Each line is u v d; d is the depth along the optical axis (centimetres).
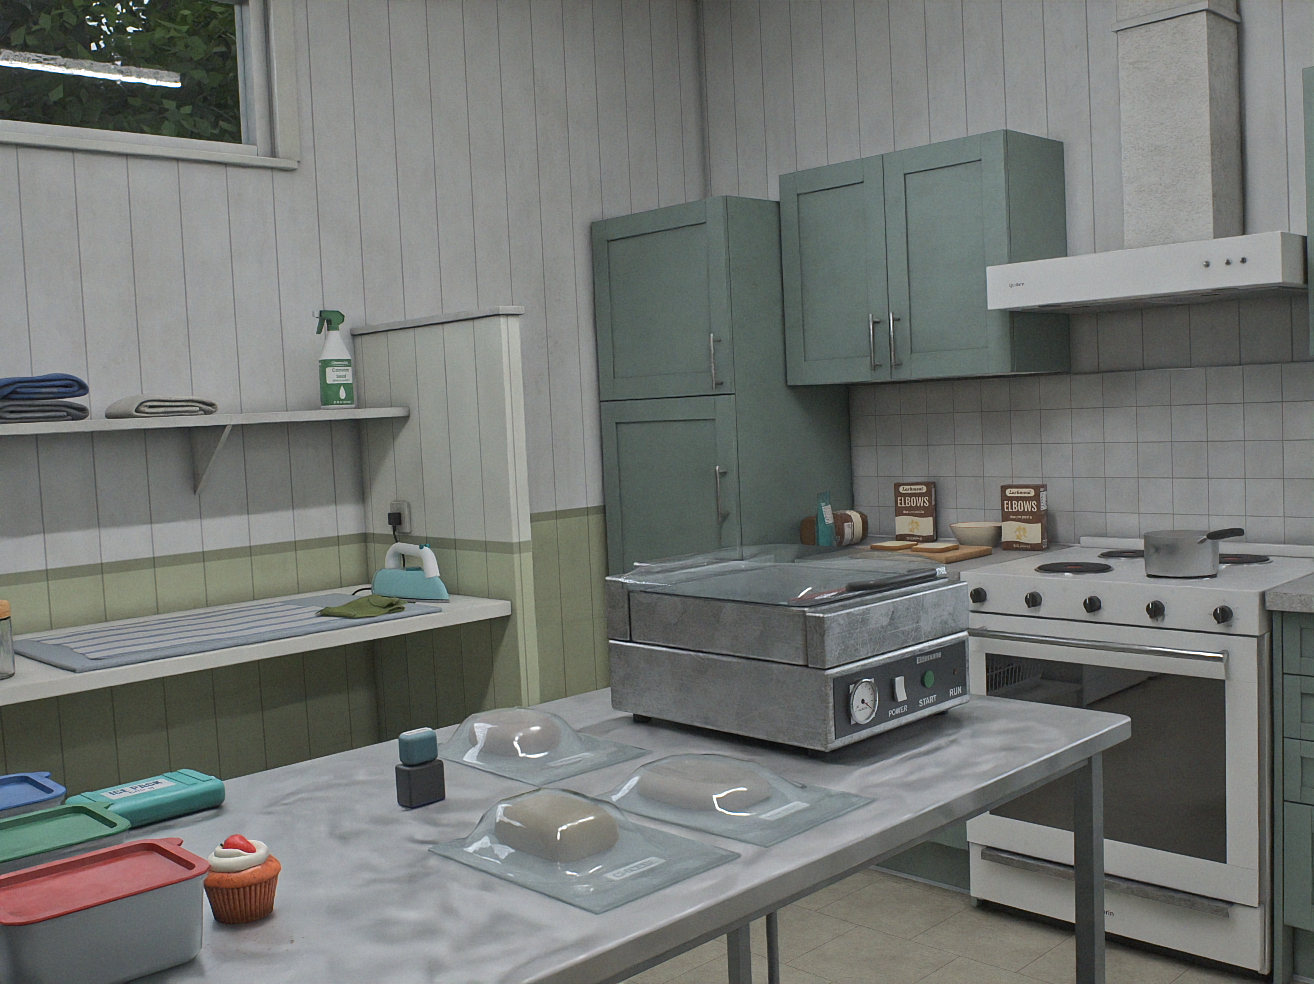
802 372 403.3
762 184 451.9
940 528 409.6
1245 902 284.1
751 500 398.8
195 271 337.9
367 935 117.4
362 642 374.7
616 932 115.7
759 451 401.1
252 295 349.3
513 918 120.0
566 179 425.8
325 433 365.5
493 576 331.7
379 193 376.5
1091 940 183.1
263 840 145.8
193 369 338.0
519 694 327.8
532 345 417.0
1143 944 310.0
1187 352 348.7
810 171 394.6
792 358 405.7
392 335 356.5
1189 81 322.0
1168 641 292.8
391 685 371.4
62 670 257.6
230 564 346.0
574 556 430.6
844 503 431.2
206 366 340.5
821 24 427.8
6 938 119.5
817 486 421.1
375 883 130.7
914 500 404.2
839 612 167.0
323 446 365.1
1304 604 272.3
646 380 417.8
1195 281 299.6
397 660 367.9
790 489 411.7
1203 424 346.3
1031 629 317.9
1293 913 282.5
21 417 286.1
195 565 339.1
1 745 305.5
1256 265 289.2
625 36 443.2
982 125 387.9
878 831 140.2
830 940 326.5
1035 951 313.2
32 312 309.2
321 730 365.7
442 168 391.7
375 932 118.0
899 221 372.9
